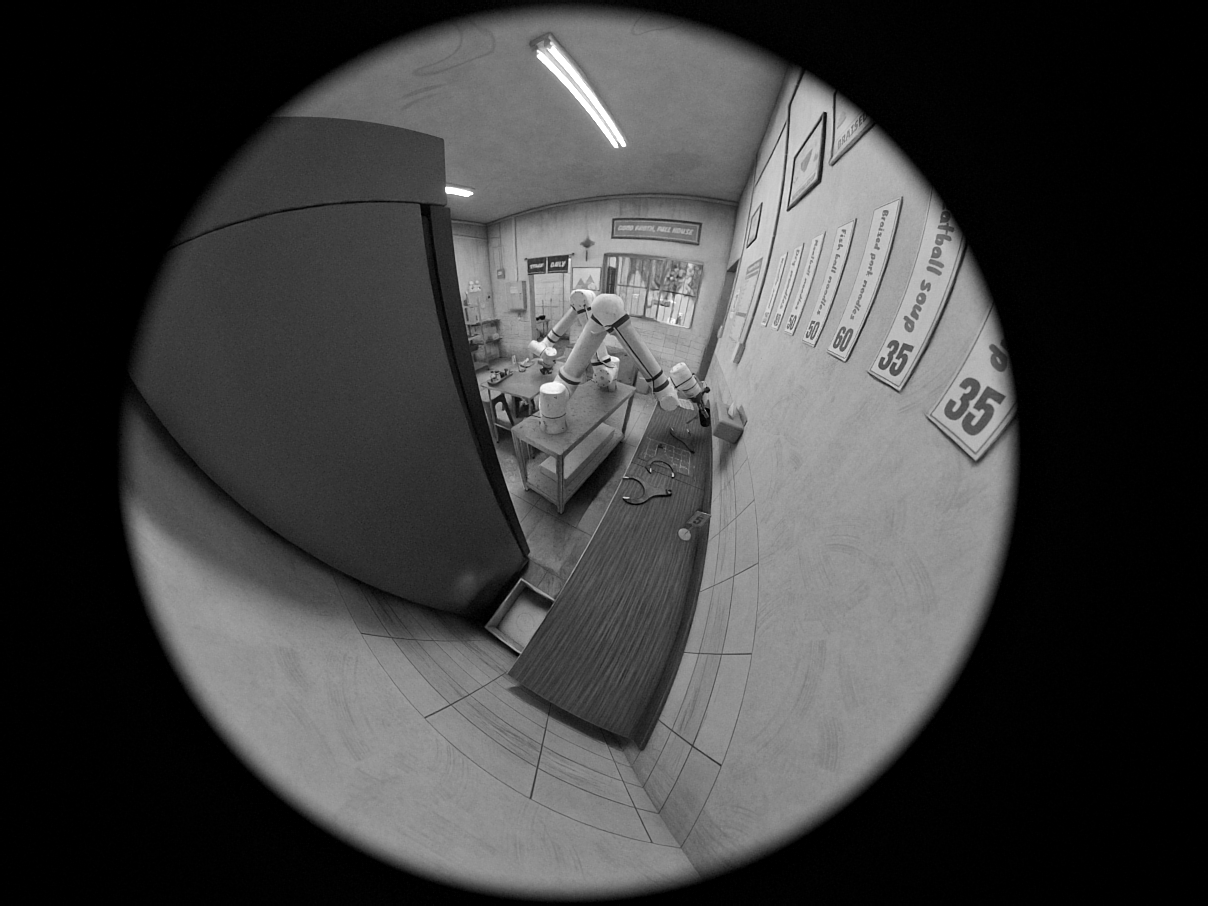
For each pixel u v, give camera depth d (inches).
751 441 23.29
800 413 13.45
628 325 33.06
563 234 93.76
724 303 77.93
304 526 8.13
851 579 4.42
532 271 117.44
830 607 4.85
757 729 3.58
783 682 4.58
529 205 81.97
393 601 17.25
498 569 38.45
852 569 4.61
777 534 12.29
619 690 14.61
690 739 6.34
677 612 20.81
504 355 182.37
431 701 7.36
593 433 80.54
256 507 5.00
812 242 8.95
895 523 3.05
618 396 68.01
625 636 19.27
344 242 5.12
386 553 15.28
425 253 9.63
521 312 145.33
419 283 10.55
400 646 10.88
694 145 21.63
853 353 6.89
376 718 3.49
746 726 4.24
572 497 70.20
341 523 10.89
